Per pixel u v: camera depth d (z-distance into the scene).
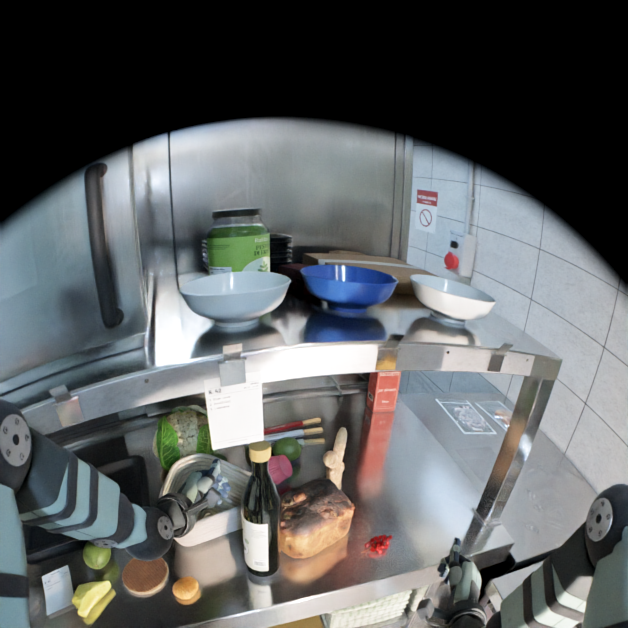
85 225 0.281
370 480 0.983
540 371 0.559
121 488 0.972
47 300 0.340
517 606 0.396
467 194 0.998
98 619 0.746
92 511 0.360
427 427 1.246
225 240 0.479
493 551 0.861
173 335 0.495
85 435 1.117
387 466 1.018
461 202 1.094
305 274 0.500
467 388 1.714
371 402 1.167
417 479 0.990
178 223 0.699
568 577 0.308
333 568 0.821
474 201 1.018
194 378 0.452
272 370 0.473
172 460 0.940
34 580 0.801
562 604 0.321
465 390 1.735
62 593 0.780
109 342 0.422
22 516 0.308
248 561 0.783
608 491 0.255
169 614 0.756
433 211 1.303
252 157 0.576
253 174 0.623
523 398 0.648
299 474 0.995
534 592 0.367
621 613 0.212
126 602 0.771
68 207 0.250
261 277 0.518
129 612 0.757
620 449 0.931
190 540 0.816
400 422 1.151
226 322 0.494
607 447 0.991
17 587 0.231
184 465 0.892
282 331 0.487
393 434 1.110
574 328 0.931
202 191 0.637
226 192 0.655
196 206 0.670
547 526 0.983
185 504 0.556
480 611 0.532
